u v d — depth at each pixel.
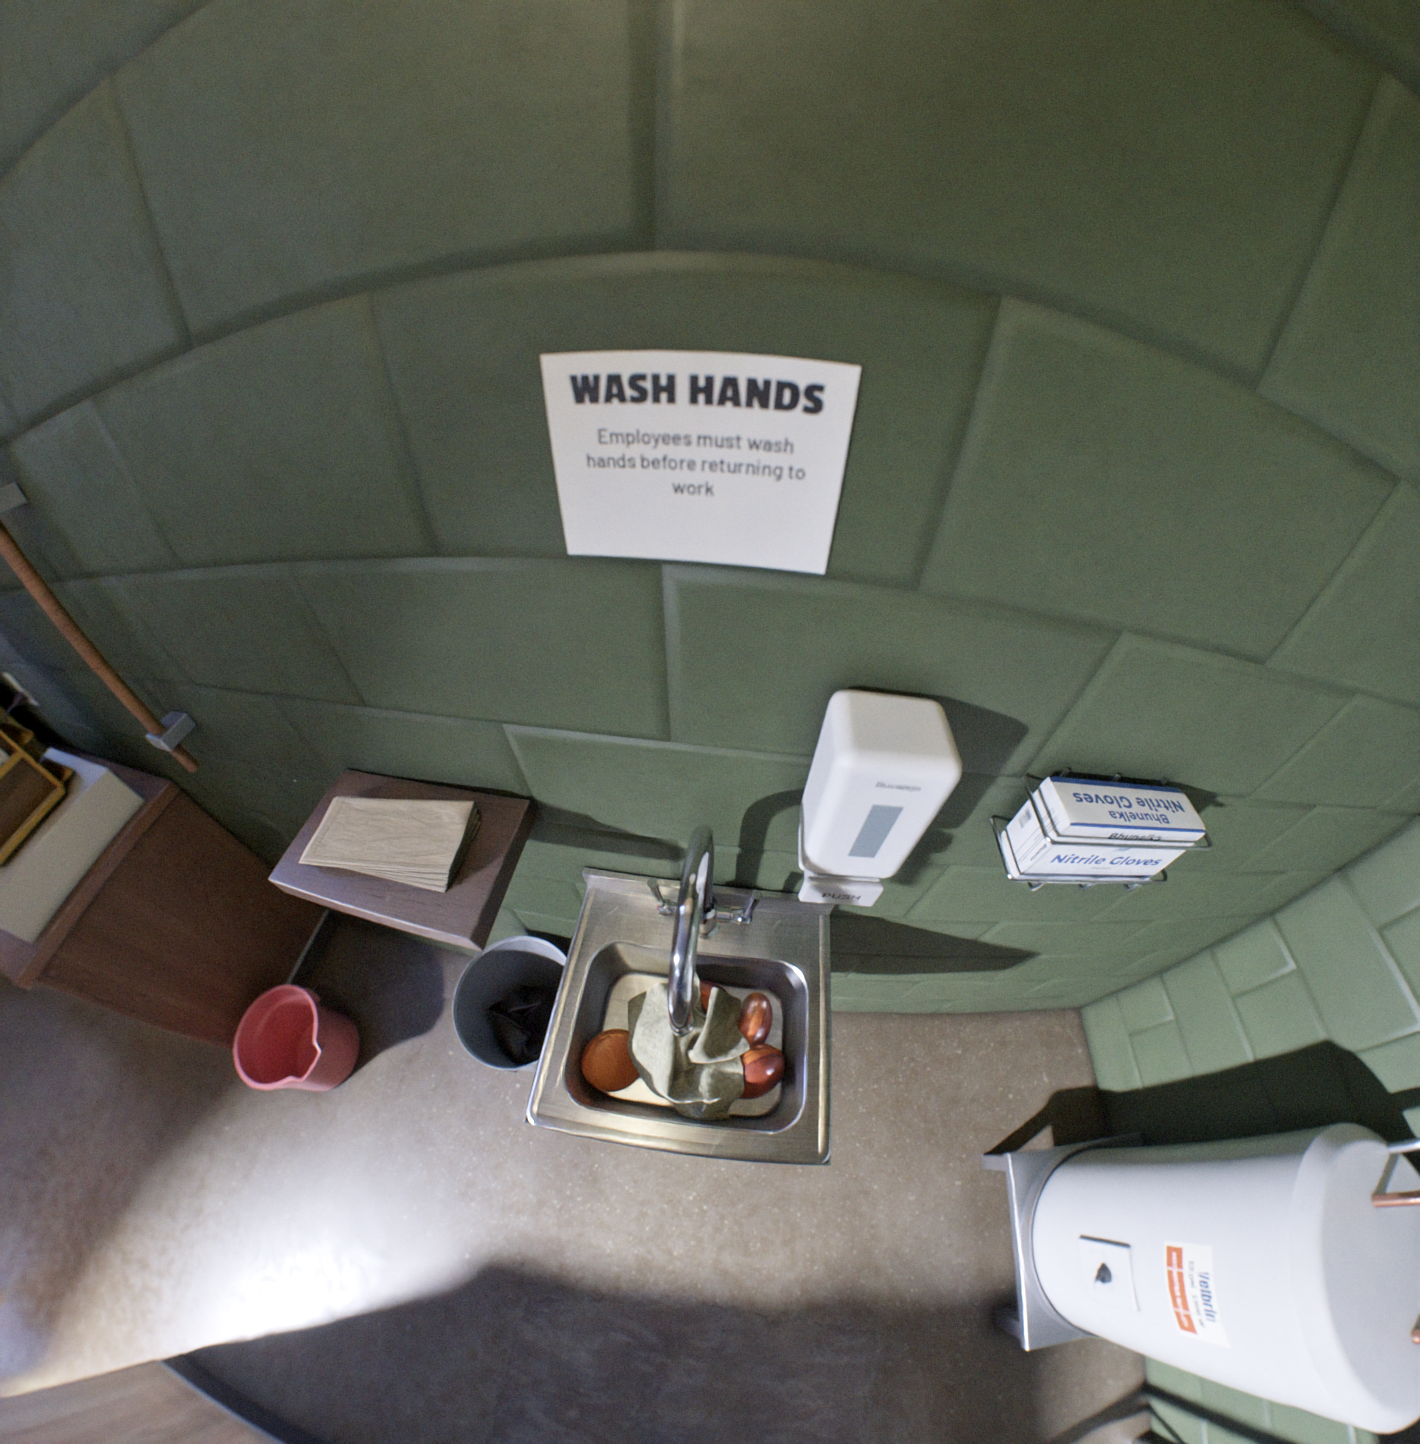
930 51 0.110
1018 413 0.231
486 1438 0.483
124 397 0.217
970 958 0.905
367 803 0.530
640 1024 0.619
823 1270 0.830
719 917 0.656
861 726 0.357
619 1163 1.003
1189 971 0.916
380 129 0.133
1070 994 1.162
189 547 0.332
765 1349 0.694
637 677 0.418
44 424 0.217
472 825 0.539
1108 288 0.170
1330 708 0.334
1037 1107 1.097
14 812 0.461
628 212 0.177
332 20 0.086
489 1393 0.560
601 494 0.297
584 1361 0.648
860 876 0.471
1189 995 0.895
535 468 0.287
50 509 0.284
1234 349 0.169
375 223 0.170
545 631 0.389
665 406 0.253
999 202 0.154
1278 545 0.242
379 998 1.227
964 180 0.150
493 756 0.531
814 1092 0.535
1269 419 0.188
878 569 0.321
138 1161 0.677
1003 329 0.200
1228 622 0.297
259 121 0.114
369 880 0.478
